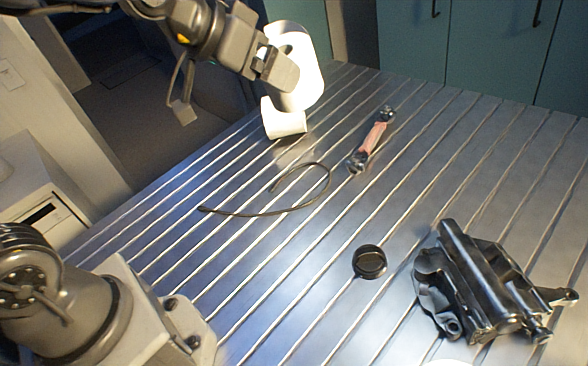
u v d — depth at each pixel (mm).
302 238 715
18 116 1531
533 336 466
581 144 722
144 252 793
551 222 617
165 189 947
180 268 734
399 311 562
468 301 507
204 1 368
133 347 428
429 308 541
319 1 1464
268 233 758
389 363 511
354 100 1046
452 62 1201
